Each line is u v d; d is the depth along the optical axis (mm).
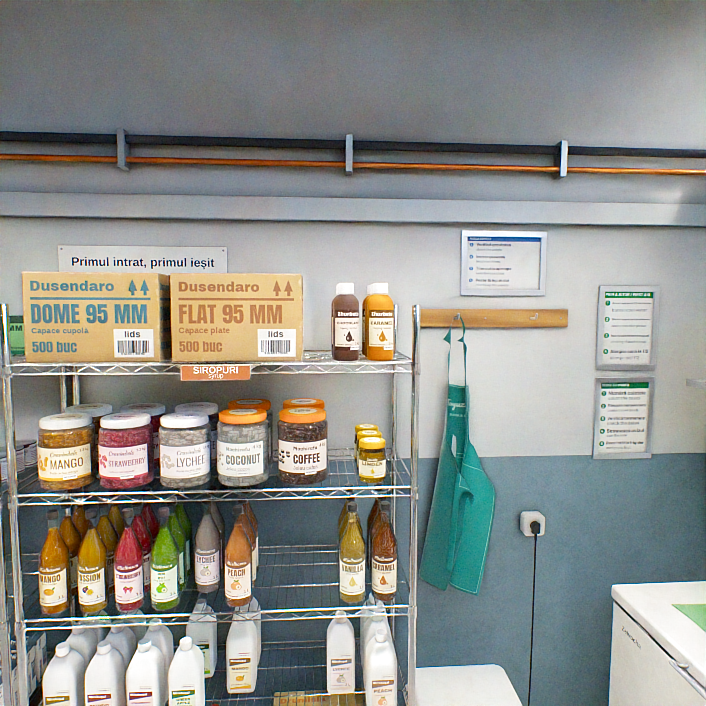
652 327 2084
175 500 1551
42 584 1564
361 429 1792
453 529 1977
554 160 2002
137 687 1613
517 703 1826
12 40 1833
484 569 2125
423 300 2015
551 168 1963
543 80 1979
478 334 2042
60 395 1913
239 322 1544
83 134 1831
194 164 1912
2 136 1811
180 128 1898
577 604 2167
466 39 1946
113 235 1912
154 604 1601
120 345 1524
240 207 1898
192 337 1537
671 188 2050
